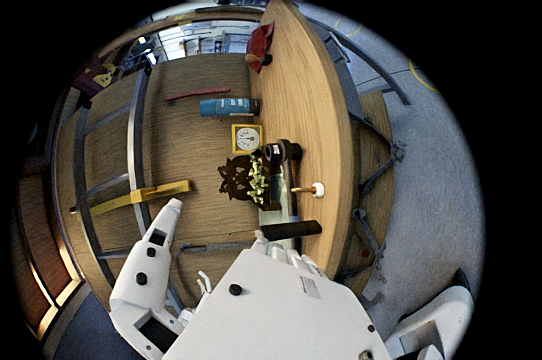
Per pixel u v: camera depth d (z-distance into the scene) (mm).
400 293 442
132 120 241
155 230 63
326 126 131
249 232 620
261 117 346
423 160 210
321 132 145
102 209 388
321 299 51
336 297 56
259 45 127
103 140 295
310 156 188
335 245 182
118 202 405
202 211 544
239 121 431
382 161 404
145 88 224
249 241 568
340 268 877
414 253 373
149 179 445
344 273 758
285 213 323
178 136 408
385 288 577
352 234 775
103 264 429
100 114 215
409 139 244
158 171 443
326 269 197
